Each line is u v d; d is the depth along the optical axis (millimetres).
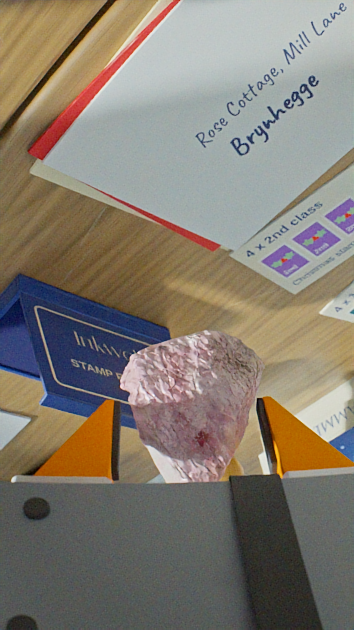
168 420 202
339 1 278
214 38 274
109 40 268
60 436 470
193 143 310
